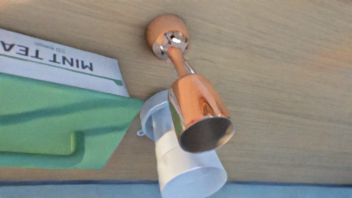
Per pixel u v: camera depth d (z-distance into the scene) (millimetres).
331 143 570
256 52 361
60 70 257
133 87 350
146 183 504
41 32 277
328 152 593
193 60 344
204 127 253
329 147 580
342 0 339
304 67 402
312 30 359
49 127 266
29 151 281
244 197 575
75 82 254
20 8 259
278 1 318
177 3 290
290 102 449
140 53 319
